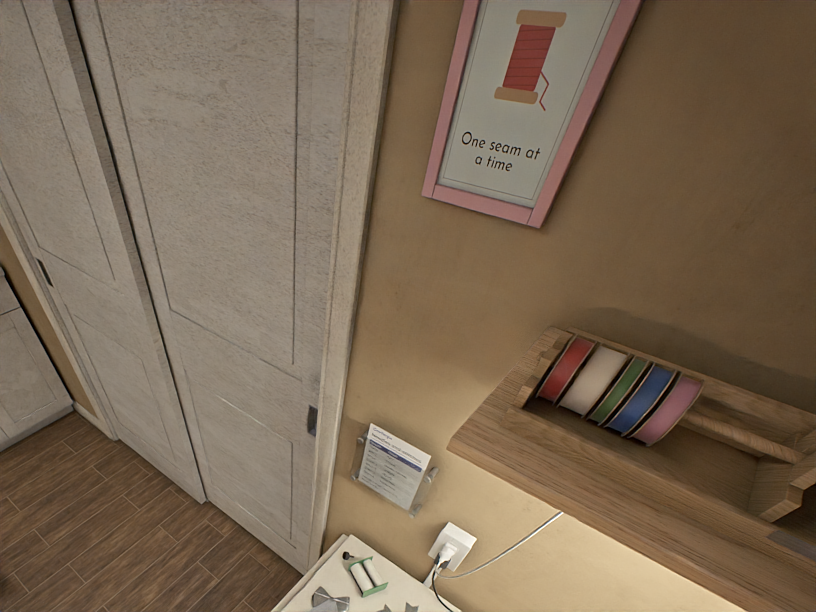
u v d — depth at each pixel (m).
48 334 2.050
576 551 0.740
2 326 1.985
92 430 2.495
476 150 0.478
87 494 2.203
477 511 0.842
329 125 0.636
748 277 0.405
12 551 1.993
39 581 1.900
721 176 0.379
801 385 0.427
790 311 0.401
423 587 1.107
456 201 0.518
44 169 1.179
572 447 0.392
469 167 0.493
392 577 1.124
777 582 0.325
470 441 0.416
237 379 1.259
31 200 1.346
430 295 0.630
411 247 0.605
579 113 0.403
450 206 0.539
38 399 2.322
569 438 0.389
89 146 0.980
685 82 0.361
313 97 0.627
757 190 0.370
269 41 0.622
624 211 0.435
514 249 0.521
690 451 0.396
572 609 0.833
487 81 0.437
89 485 2.240
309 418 1.135
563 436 0.391
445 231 0.561
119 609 1.822
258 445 1.433
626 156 0.410
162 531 2.066
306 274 0.840
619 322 0.495
